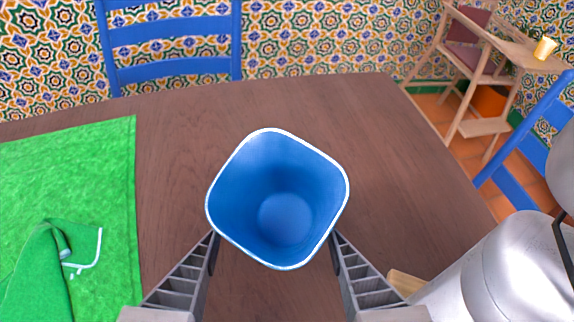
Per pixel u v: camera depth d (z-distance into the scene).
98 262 0.335
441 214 0.450
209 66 0.851
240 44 0.813
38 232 0.305
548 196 1.565
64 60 1.101
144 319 0.102
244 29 1.316
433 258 0.400
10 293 0.270
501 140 1.841
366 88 0.637
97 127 0.476
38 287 0.279
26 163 0.408
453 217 0.449
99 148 0.448
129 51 1.205
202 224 0.396
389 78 0.678
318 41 1.481
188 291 0.132
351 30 1.478
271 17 1.307
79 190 0.394
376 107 0.598
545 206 1.507
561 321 0.132
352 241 0.406
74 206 0.377
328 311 0.343
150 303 0.113
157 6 1.096
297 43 1.458
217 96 0.562
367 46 1.586
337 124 0.550
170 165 0.450
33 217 0.353
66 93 1.224
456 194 0.480
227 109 0.542
